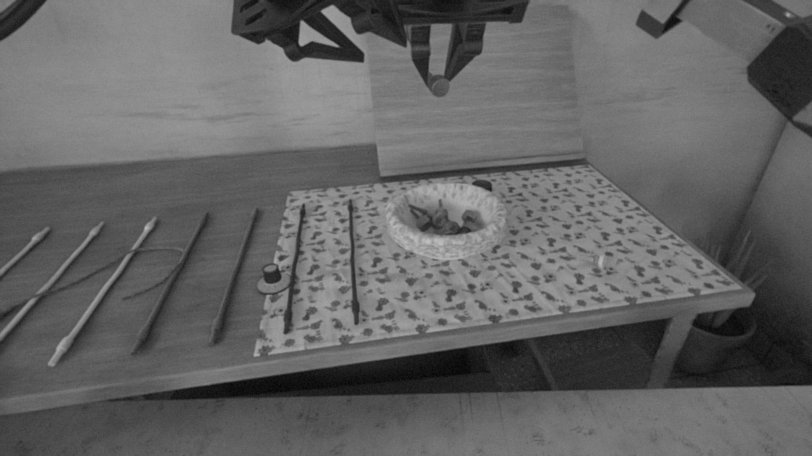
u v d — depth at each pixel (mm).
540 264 625
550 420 517
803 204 1230
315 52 388
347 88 988
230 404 542
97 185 876
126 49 875
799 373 1127
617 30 1025
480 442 494
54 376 469
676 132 1203
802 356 1278
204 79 928
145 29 862
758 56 209
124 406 543
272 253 661
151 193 842
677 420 514
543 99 921
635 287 578
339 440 499
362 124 1038
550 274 605
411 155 881
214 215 764
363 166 937
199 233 714
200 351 496
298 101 985
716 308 568
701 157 1263
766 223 1348
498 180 865
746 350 1456
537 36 921
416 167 871
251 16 349
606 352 1350
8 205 808
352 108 1014
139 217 762
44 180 901
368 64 876
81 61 872
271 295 576
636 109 1144
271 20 328
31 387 458
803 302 1259
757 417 516
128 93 917
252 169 932
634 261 628
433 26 890
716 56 1104
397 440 498
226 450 491
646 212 747
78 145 954
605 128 1158
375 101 872
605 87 1096
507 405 535
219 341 509
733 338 1226
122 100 922
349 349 495
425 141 885
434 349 516
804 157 1213
